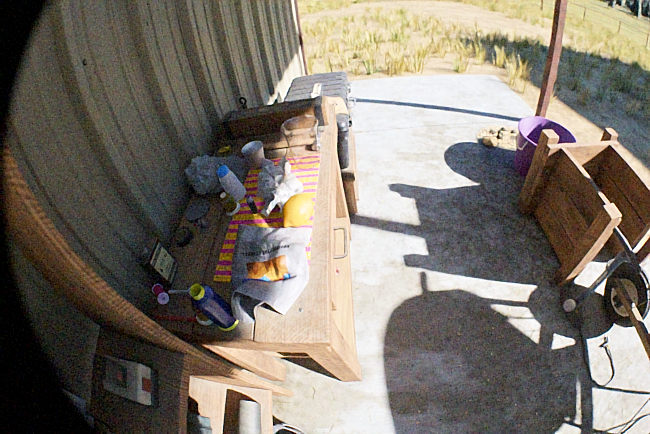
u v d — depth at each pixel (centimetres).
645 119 288.2
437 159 225.2
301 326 50.4
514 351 110.1
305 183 82.1
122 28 43.4
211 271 59.7
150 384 23.0
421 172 214.2
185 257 62.5
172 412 22.3
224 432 43.6
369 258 159.9
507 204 184.4
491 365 106.8
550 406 82.7
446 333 122.9
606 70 432.7
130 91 52.4
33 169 19.2
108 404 17.5
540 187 157.4
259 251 61.3
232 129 102.2
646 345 65.9
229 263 61.2
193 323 48.8
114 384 18.4
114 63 43.7
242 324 49.9
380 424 89.9
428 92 321.9
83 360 21.3
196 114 91.9
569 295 125.5
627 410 61.2
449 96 312.7
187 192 83.1
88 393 17.2
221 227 70.6
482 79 354.6
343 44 519.8
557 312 121.2
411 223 177.9
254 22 152.8
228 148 97.9
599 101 319.8
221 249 64.9
